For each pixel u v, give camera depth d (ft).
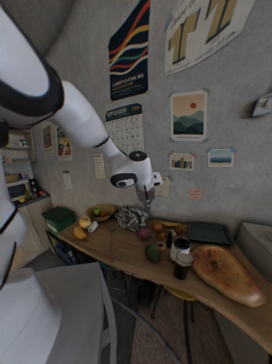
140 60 1.913
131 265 1.531
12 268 3.819
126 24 1.888
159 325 2.478
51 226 3.708
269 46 1.355
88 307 1.007
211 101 1.644
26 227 0.822
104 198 3.345
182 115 1.929
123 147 2.650
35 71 0.414
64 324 0.937
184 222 2.479
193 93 1.722
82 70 2.540
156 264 1.517
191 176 2.174
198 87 1.664
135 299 2.970
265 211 1.702
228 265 1.224
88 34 2.244
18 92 0.398
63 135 3.483
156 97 2.026
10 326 0.645
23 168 5.057
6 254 0.565
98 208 2.977
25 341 0.729
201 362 2.232
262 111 1.402
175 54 1.670
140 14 1.777
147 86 2.021
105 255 1.733
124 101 2.325
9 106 0.430
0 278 0.535
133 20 1.831
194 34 1.546
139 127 2.355
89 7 2.125
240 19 1.395
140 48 1.862
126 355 2.236
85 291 1.147
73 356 0.830
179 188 2.343
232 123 1.600
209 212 2.172
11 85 0.386
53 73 0.497
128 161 1.367
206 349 2.319
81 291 1.145
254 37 1.379
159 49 1.750
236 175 1.774
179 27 1.600
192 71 1.636
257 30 1.370
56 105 0.571
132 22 1.842
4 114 0.498
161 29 1.692
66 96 0.671
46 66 0.457
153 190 1.832
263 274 1.401
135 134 2.438
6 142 0.613
